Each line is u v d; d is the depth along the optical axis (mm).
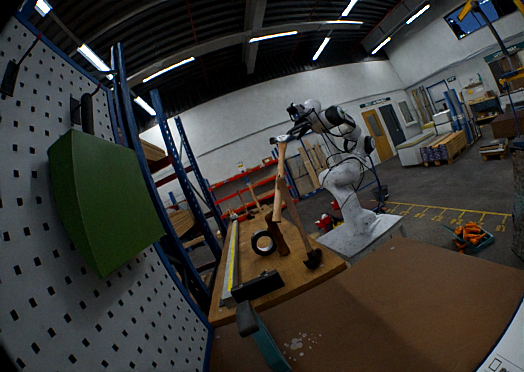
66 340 75
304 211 4958
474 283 215
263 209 2191
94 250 157
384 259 487
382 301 345
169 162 2007
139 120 5867
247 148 6608
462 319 172
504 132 2036
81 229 152
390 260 468
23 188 95
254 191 6671
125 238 233
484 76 3420
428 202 2250
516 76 1194
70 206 150
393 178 4151
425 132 4597
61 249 143
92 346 107
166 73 5011
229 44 3616
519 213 540
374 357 220
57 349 52
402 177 3885
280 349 330
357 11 4680
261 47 5877
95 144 212
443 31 3975
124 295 233
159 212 1079
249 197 6645
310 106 847
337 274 535
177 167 2028
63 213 147
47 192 144
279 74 6722
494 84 3134
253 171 6568
